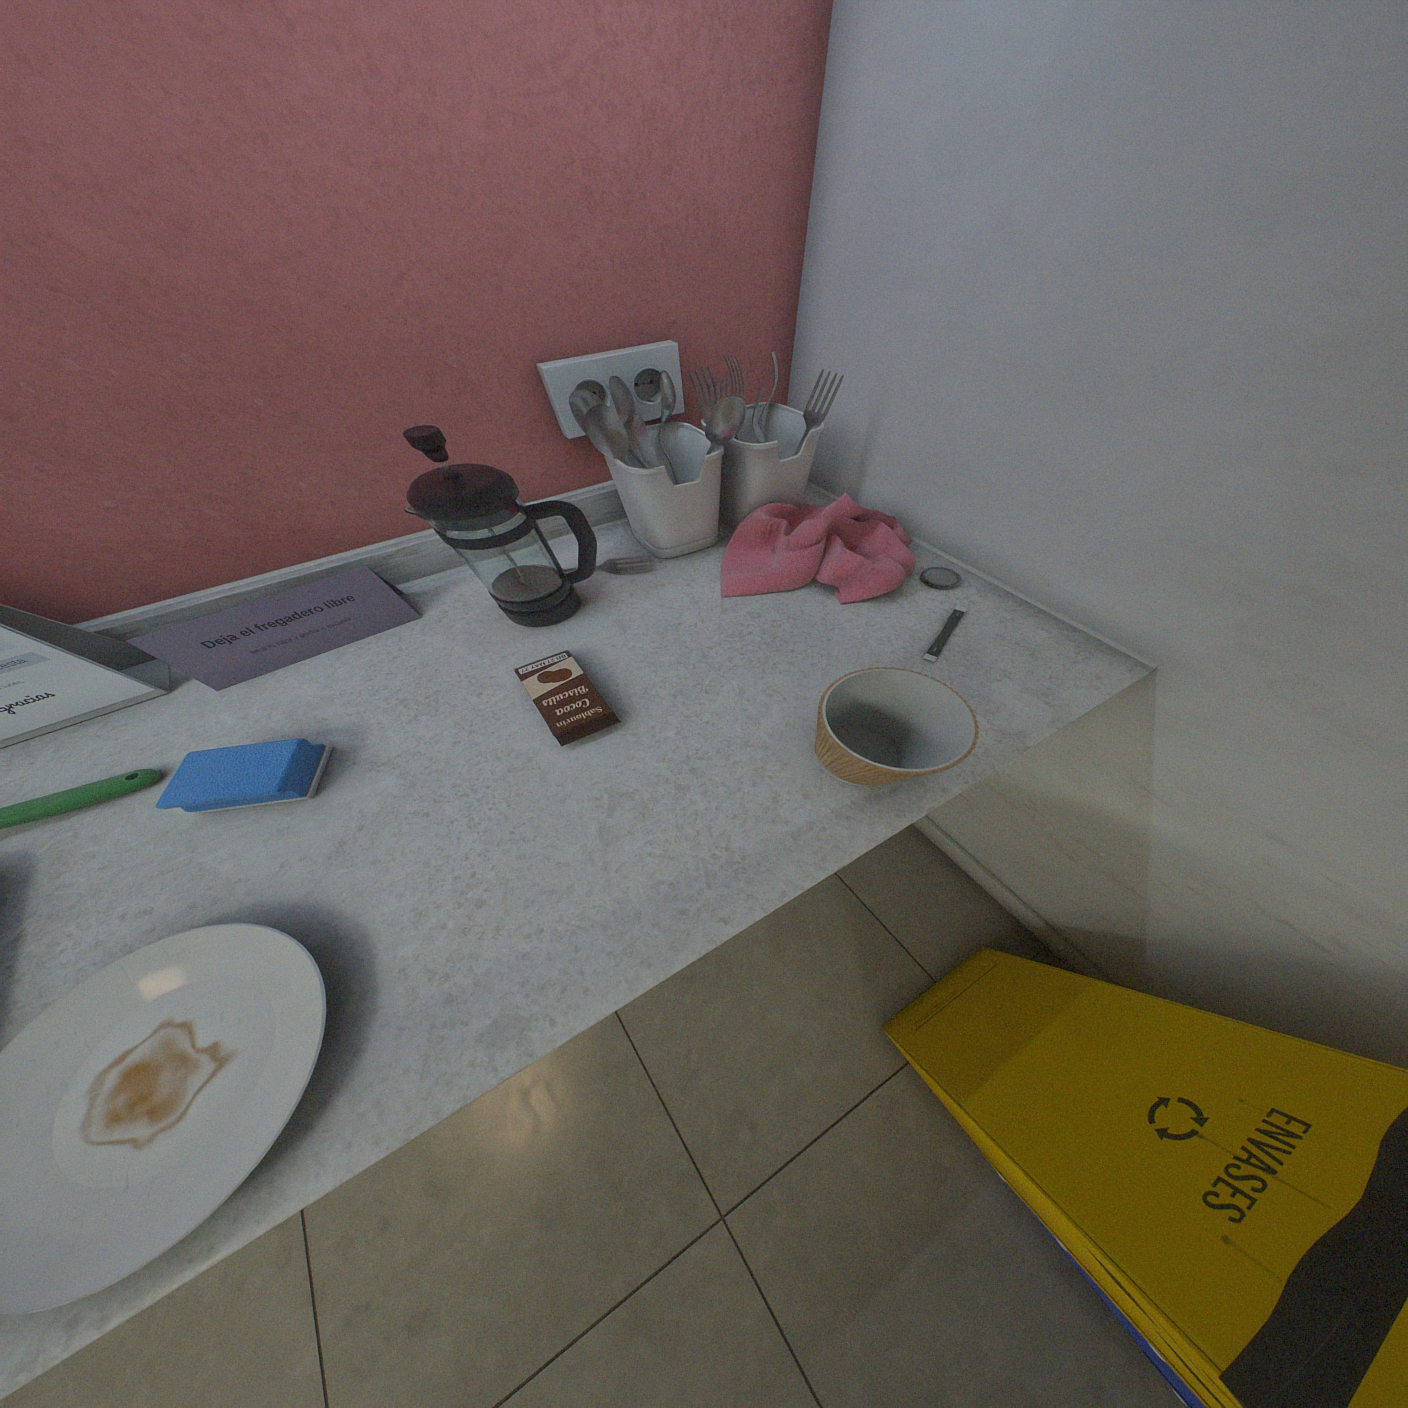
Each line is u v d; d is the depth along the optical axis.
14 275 0.265
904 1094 0.830
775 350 0.541
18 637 0.357
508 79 0.291
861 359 0.488
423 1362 0.658
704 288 0.448
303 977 0.279
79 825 0.359
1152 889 0.633
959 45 0.296
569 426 0.482
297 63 0.253
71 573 0.392
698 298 0.453
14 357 0.288
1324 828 0.411
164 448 0.356
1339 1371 0.250
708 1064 0.862
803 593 0.521
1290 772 0.405
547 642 0.478
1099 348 0.333
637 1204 0.751
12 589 0.382
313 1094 0.255
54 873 0.336
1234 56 0.227
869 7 0.318
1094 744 0.558
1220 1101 0.416
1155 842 0.577
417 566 0.531
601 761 0.387
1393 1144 0.324
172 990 0.284
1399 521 0.274
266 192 0.282
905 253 0.394
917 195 0.362
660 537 0.527
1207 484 0.332
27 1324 0.207
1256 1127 0.381
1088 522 0.410
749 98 0.352
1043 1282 0.693
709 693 0.431
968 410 0.433
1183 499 0.348
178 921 0.313
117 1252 0.211
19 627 0.380
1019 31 0.274
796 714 0.414
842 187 0.401
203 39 0.236
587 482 0.566
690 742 0.397
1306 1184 0.331
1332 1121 0.357
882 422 0.515
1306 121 0.223
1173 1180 0.378
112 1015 0.274
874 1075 0.847
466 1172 0.778
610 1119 0.816
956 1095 0.606
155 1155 0.238
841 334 0.489
